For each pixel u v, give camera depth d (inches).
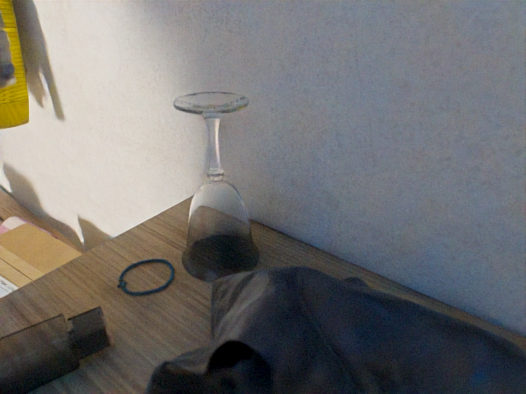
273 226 19.79
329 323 11.61
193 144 21.19
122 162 27.27
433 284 15.14
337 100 14.48
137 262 16.29
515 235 12.40
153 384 9.80
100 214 33.86
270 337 8.46
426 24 11.51
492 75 10.98
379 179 14.74
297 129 16.24
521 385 9.35
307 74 14.83
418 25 11.66
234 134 18.80
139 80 21.92
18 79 27.37
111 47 22.33
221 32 16.66
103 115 26.23
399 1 11.72
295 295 10.76
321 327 11.50
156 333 13.06
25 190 45.70
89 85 25.76
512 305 13.44
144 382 11.39
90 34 23.16
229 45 16.68
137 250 17.30
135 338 12.85
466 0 10.64
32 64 30.05
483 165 12.14
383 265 16.33
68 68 26.64
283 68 15.41
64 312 13.85
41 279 15.44
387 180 14.54
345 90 14.10
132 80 22.36
